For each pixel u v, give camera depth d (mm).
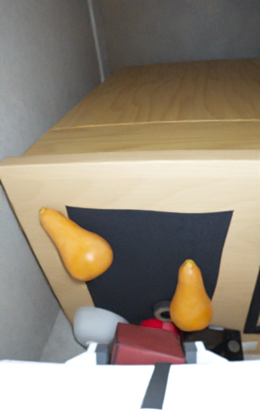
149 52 997
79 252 344
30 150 417
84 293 505
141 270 428
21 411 117
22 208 397
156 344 190
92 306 526
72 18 739
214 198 320
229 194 312
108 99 598
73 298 525
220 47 933
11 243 513
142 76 767
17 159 366
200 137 371
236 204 319
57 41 661
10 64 486
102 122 474
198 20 892
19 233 539
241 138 354
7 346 491
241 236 347
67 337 642
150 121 446
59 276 487
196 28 911
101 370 149
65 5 690
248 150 300
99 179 337
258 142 339
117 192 344
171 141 372
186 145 356
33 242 441
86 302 525
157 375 136
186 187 319
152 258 405
